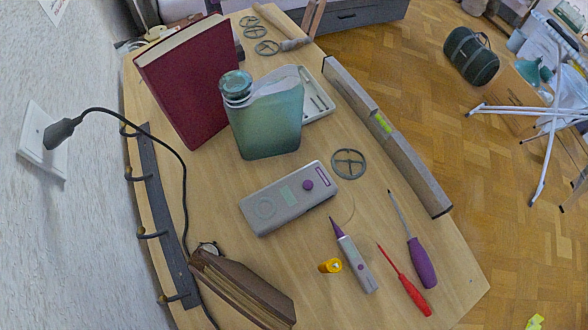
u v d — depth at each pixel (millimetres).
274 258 374
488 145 1421
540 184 1172
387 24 2015
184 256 368
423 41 1929
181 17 1176
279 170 445
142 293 309
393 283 355
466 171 1322
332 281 358
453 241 385
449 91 1637
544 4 1630
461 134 1451
